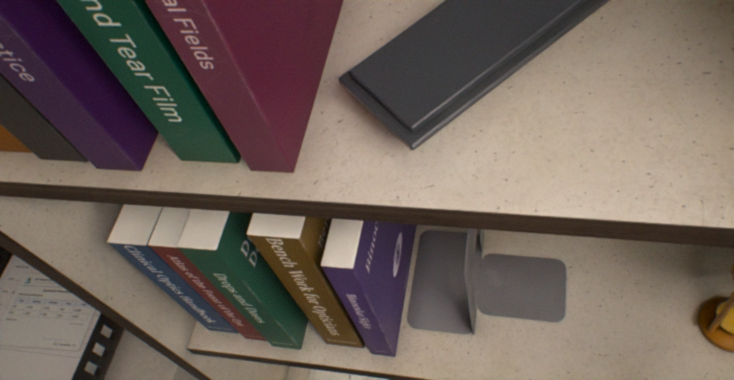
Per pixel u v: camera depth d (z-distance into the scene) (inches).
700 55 14.99
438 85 14.00
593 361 25.48
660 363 25.02
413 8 17.67
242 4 12.23
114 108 15.06
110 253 23.46
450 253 29.07
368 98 14.54
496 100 15.39
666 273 26.87
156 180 16.00
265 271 23.61
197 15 11.21
